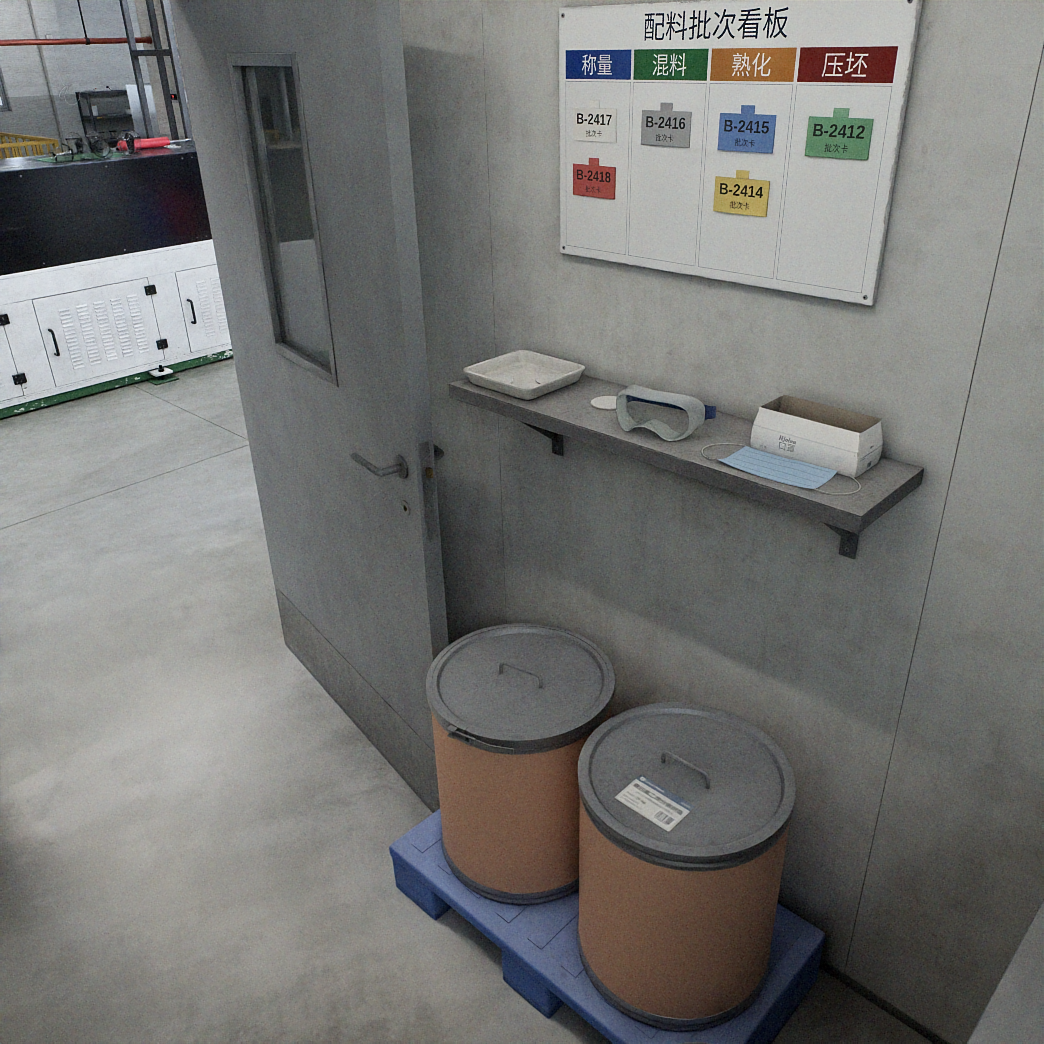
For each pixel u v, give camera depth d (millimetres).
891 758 1686
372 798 2500
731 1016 1753
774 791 1655
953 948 1744
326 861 2311
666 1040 1729
